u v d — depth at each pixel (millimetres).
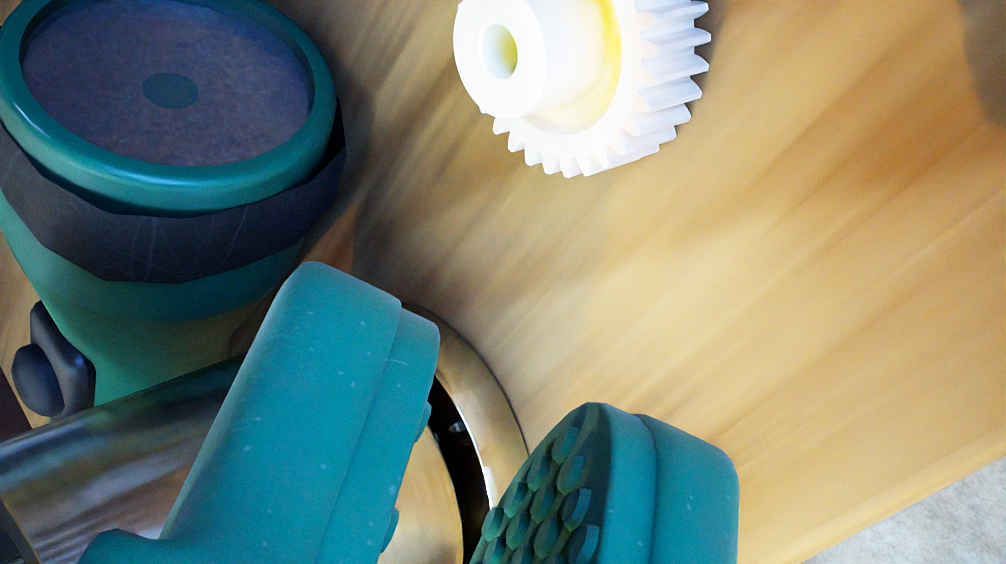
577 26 123
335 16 175
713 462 78
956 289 112
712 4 123
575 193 148
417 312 179
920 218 113
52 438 145
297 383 66
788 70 119
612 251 146
